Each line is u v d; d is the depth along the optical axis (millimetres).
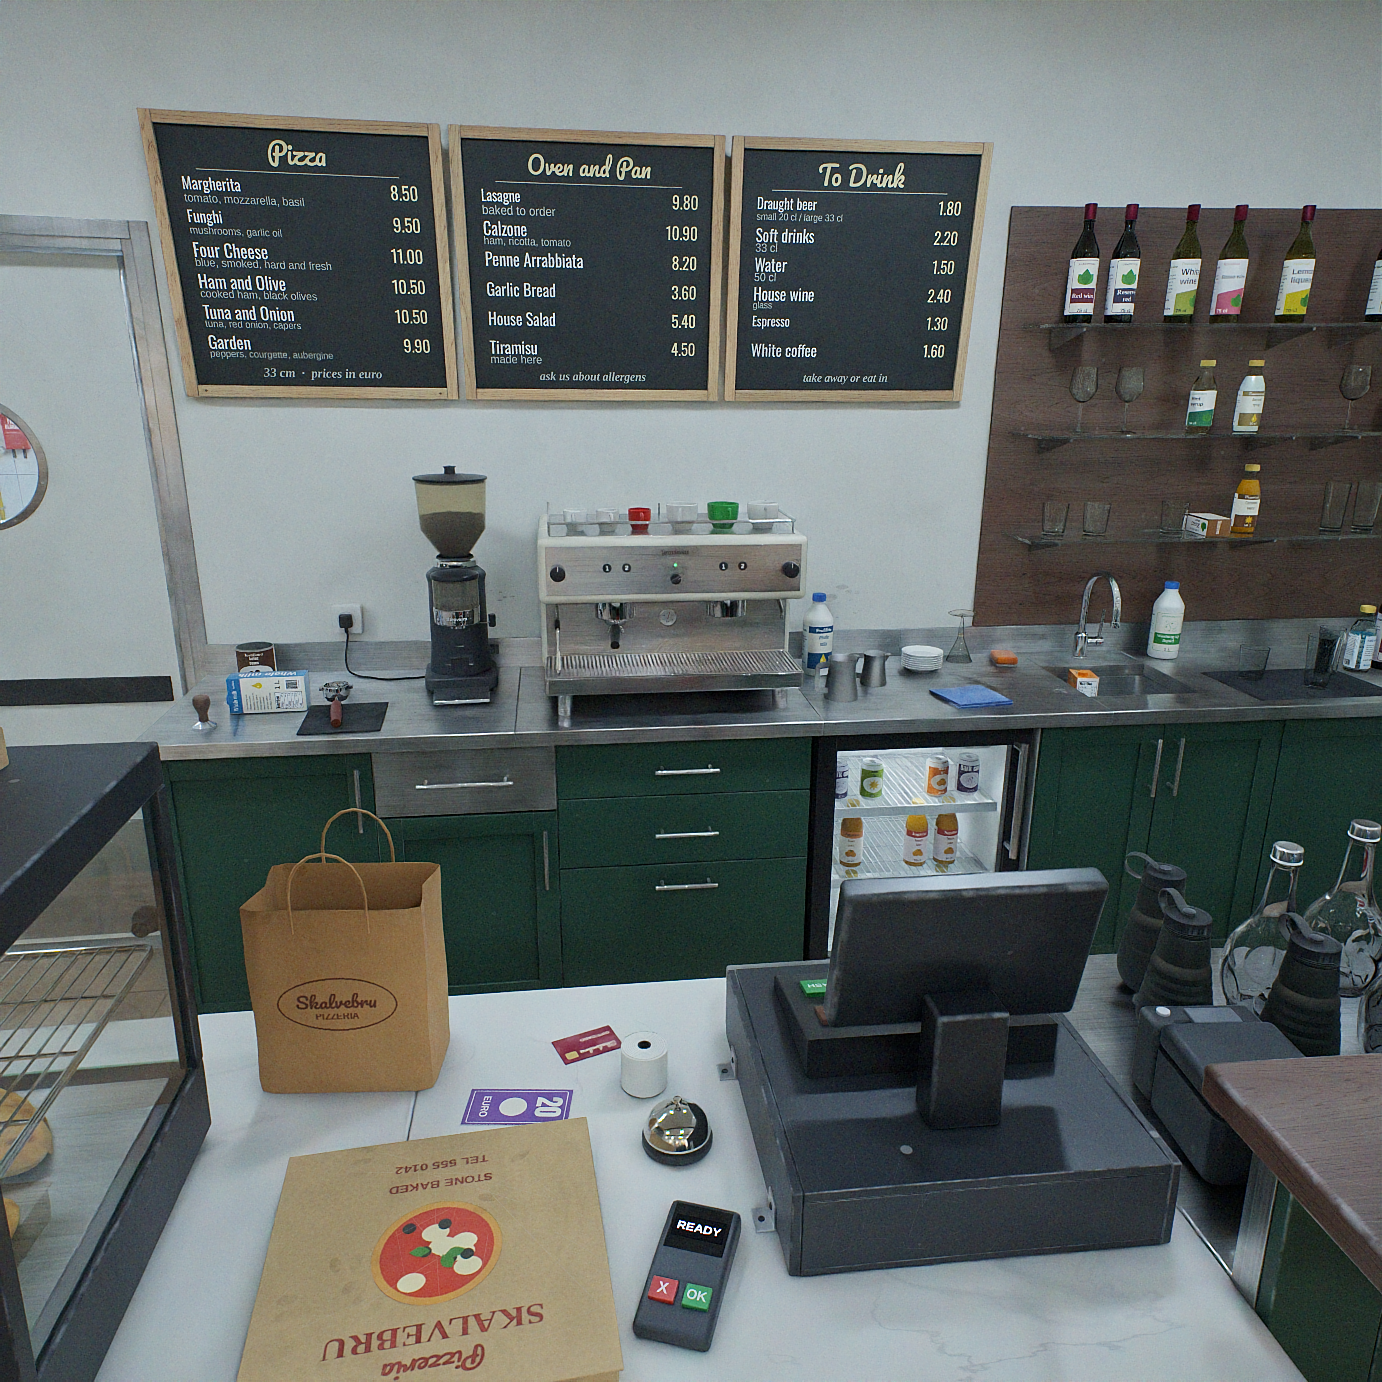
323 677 3122
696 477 3175
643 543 2689
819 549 3289
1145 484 3338
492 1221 1103
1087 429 3262
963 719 2820
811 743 2817
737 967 1454
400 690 3005
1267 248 3172
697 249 2935
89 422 2974
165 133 2681
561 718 2779
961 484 3286
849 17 2873
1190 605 3479
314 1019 1322
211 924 2758
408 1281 1033
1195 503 3378
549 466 3111
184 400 2938
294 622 3150
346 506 3072
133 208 2791
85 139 2736
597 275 2928
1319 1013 1350
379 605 3167
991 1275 1097
